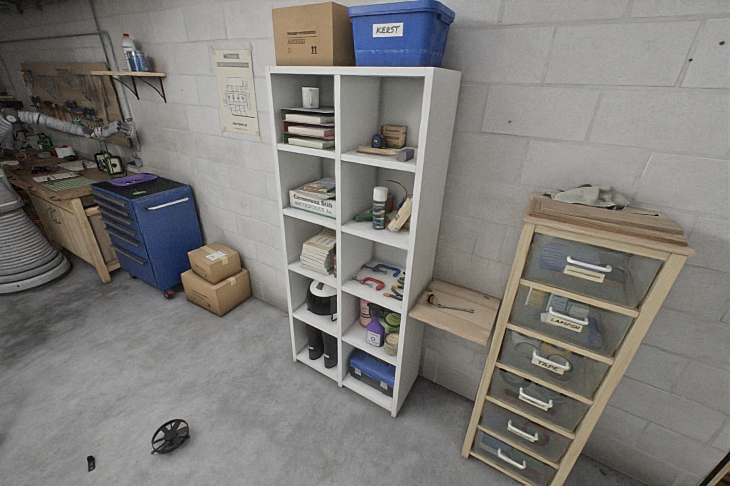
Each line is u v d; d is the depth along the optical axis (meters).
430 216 1.456
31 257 2.805
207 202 2.702
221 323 2.528
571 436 1.301
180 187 2.601
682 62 1.006
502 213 1.465
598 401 1.181
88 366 2.121
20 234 2.734
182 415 1.833
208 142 2.395
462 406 1.935
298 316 1.993
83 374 2.063
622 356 1.080
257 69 1.899
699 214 1.117
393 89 1.505
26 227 2.782
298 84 1.581
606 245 0.990
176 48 2.200
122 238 2.590
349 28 1.302
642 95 1.081
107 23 2.509
